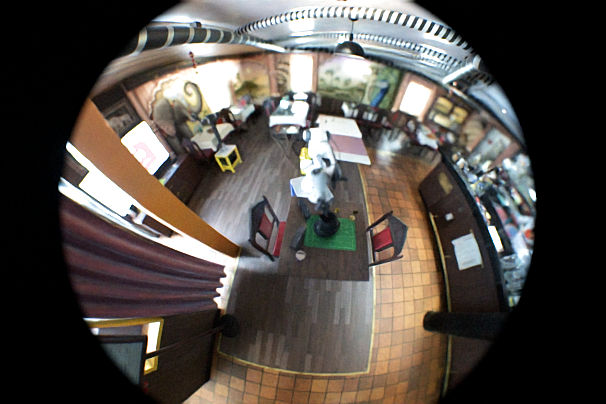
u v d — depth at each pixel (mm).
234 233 1902
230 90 2996
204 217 2049
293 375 927
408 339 1022
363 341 1115
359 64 2630
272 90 3809
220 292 1451
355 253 1011
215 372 859
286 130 2045
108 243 300
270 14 490
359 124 3015
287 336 1203
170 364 448
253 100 3401
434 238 1758
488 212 800
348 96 3658
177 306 752
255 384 834
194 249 1746
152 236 1751
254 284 1533
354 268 948
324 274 935
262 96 3682
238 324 1234
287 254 1021
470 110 2146
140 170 454
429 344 900
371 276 1549
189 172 2086
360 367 929
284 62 2919
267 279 1571
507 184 1340
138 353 226
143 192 494
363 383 796
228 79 2716
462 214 1192
